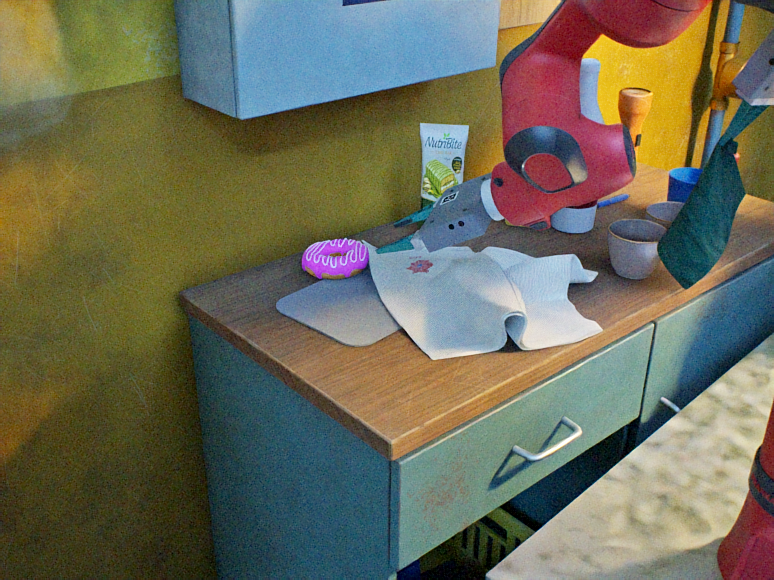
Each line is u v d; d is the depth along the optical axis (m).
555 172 1.039
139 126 1.147
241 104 1.070
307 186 1.371
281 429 1.179
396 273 1.318
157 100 1.151
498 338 1.142
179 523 1.445
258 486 1.292
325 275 1.295
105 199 1.152
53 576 1.314
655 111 1.956
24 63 1.023
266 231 1.348
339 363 1.108
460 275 1.255
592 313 1.231
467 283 1.232
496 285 1.204
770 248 1.459
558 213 1.475
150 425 1.334
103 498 1.324
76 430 1.249
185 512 1.446
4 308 1.114
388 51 1.194
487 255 1.312
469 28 1.280
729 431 1.164
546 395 1.141
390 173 1.480
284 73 1.095
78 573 1.343
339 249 1.351
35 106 1.049
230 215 1.293
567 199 1.102
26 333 1.146
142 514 1.386
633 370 1.280
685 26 0.848
